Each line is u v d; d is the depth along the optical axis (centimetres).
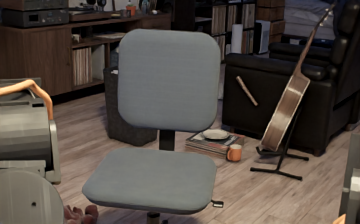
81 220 227.5
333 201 263.6
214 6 561.1
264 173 295.1
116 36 437.9
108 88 327.8
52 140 39.9
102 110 402.8
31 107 39.7
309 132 315.2
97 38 428.0
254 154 323.6
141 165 182.7
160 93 194.1
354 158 45.9
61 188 265.8
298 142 321.9
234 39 592.8
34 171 35.1
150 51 191.2
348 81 316.6
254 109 336.2
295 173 296.9
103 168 178.1
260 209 251.9
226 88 346.7
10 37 355.4
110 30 475.3
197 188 165.4
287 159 317.6
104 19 415.7
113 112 331.3
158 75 192.8
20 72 357.8
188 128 195.7
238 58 335.5
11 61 361.5
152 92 194.5
